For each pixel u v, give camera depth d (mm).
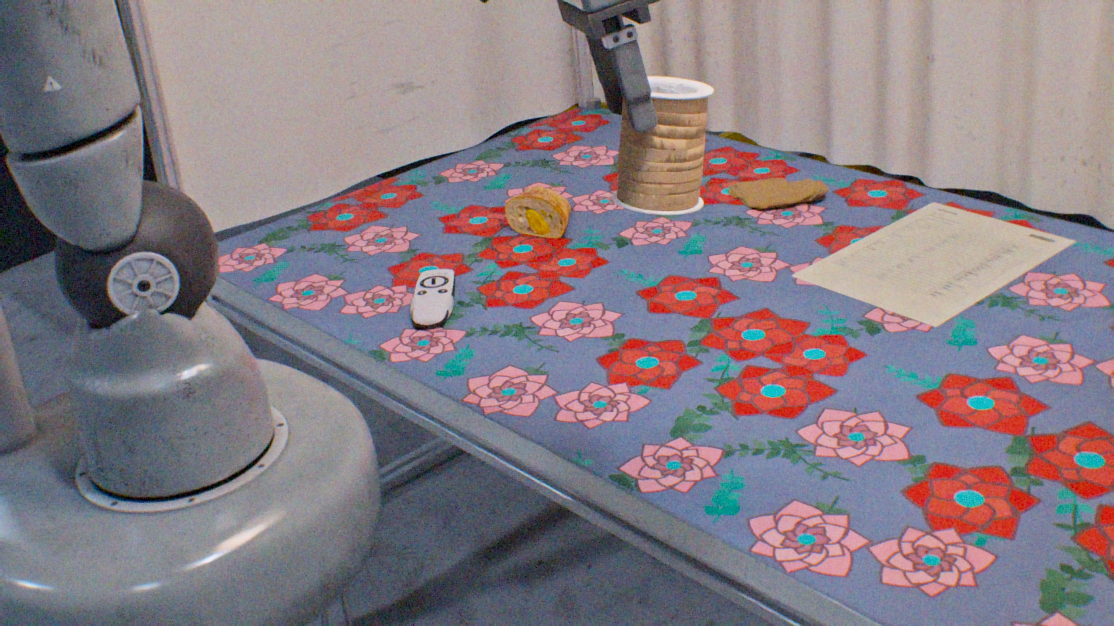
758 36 1981
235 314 1784
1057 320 1455
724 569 1153
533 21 2212
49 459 1101
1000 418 1284
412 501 2457
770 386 1376
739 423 1315
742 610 2100
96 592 949
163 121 1755
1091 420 1267
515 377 1440
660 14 2150
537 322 1557
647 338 1497
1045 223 1693
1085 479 1181
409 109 2087
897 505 1169
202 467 1020
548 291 1632
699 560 1193
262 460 1064
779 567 1104
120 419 994
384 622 2147
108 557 970
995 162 1785
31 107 914
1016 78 1710
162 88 1741
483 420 1373
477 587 2209
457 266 1725
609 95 1079
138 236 967
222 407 1020
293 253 1812
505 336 1531
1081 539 1104
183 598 960
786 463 1244
